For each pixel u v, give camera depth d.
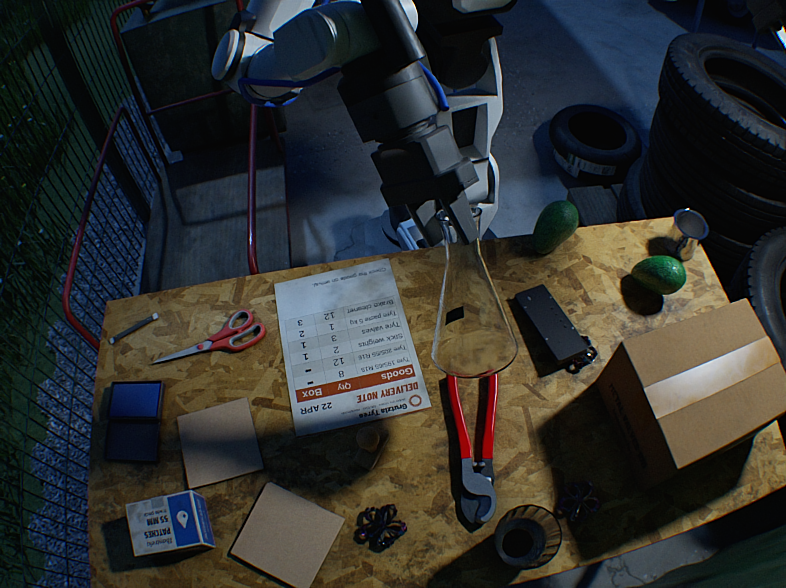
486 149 1.101
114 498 0.717
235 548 0.671
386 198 0.564
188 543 0.634
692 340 0.662
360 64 0.467
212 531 0.691
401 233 1.553
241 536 0.681
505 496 0.703
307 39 0.453
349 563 0.663
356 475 0.735
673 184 1.320
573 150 1.923
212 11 1.649
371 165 2.181
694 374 0.633
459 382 0.806
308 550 0.669
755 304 1.000
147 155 1.835
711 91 1.044
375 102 0.472
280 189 1.870
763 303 0.989
